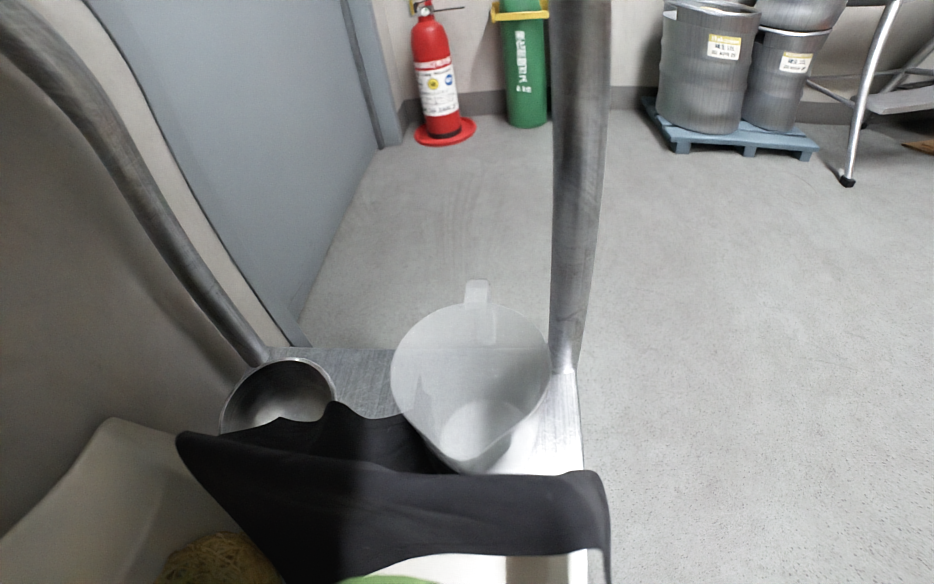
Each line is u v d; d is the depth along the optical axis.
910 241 0.747
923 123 1.154
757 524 0.433
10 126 0.230
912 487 0.425
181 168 0.418
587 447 0.586
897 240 0.756
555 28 0.201
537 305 0.800
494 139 1.318
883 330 0.596
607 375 0.669
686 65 0.982
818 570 0.381
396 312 0.838
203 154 0.548
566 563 0.162
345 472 0.206
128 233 0.342
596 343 0.718
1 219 0.223
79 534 0.211
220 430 0.374
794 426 0.520
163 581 0.203
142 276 0.364
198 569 0.208
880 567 0.377
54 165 0.254
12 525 0.225
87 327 0.284
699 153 1.130
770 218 0.883
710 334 0.687
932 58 1.048
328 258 0.995
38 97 0.244
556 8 0.191
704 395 0.606
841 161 1.040
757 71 1.002
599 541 0.164
